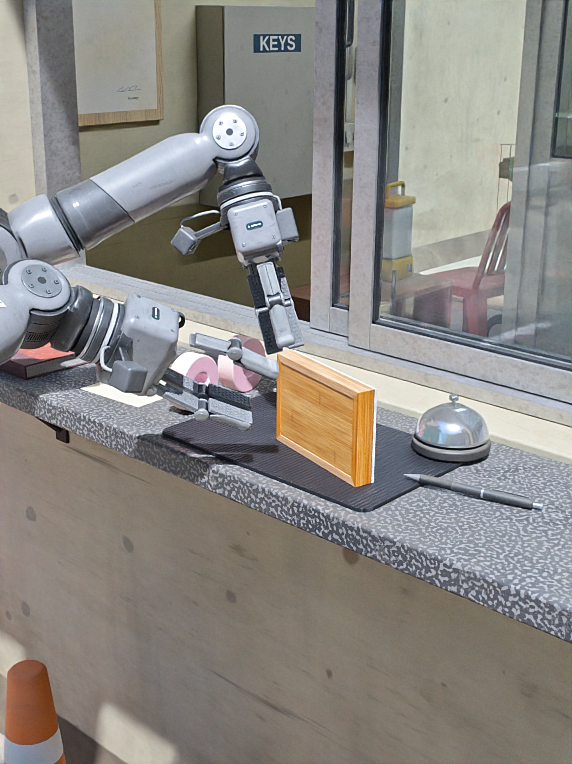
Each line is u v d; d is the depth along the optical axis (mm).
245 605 1580
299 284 2854
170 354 1026
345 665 1462
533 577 911
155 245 2453
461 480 1100
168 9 2329
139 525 1718
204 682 1696
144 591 1752
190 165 1201
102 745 1960
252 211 1192
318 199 1463
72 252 1206
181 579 1674
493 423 1233
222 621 1627
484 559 940
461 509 1035
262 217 1192
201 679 1700
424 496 1063
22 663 1677
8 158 1780
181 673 1734
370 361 1404
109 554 1797
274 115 2512
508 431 1209
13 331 945
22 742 1661
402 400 1304
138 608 1775
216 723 1699
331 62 1393
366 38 1313
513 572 919
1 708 2205
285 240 1219
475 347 1315
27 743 1661
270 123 2508
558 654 1214
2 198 1789
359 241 1395
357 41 1323
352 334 1440
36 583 1987
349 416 1060
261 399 1314
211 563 1613
